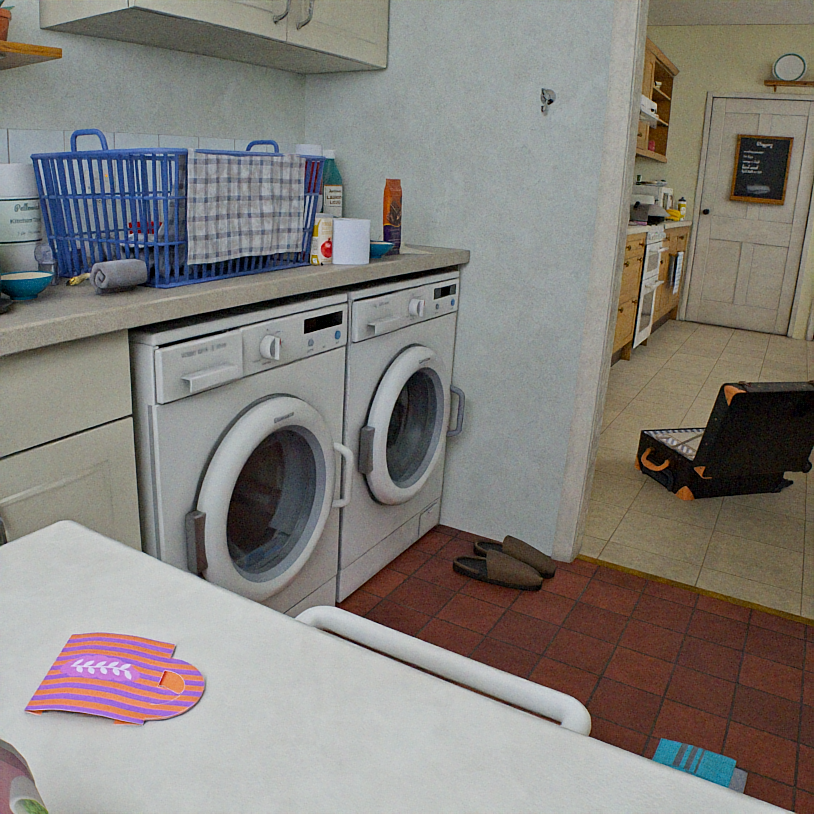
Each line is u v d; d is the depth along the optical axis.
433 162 2.135
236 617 0.438
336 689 0.377
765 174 5.681
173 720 0.350
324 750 0.334
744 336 5.839
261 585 1.539
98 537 0.528
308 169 1.534
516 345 2.137
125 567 0.489
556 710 0.392
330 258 1.666
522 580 2.041
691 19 5.496
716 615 1.918
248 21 1.596
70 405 1.099
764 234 5.819
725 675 1.667
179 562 1.370
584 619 1.911
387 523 2.088
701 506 2.604
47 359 1.046
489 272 2.127
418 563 2.195
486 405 2.244
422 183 2.174
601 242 1.902
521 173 1.993
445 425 2.174
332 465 1.672
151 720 0.349
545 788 0.310
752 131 5.662
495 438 2.254
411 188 2.199
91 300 1.154
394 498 1.986
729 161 5.833
